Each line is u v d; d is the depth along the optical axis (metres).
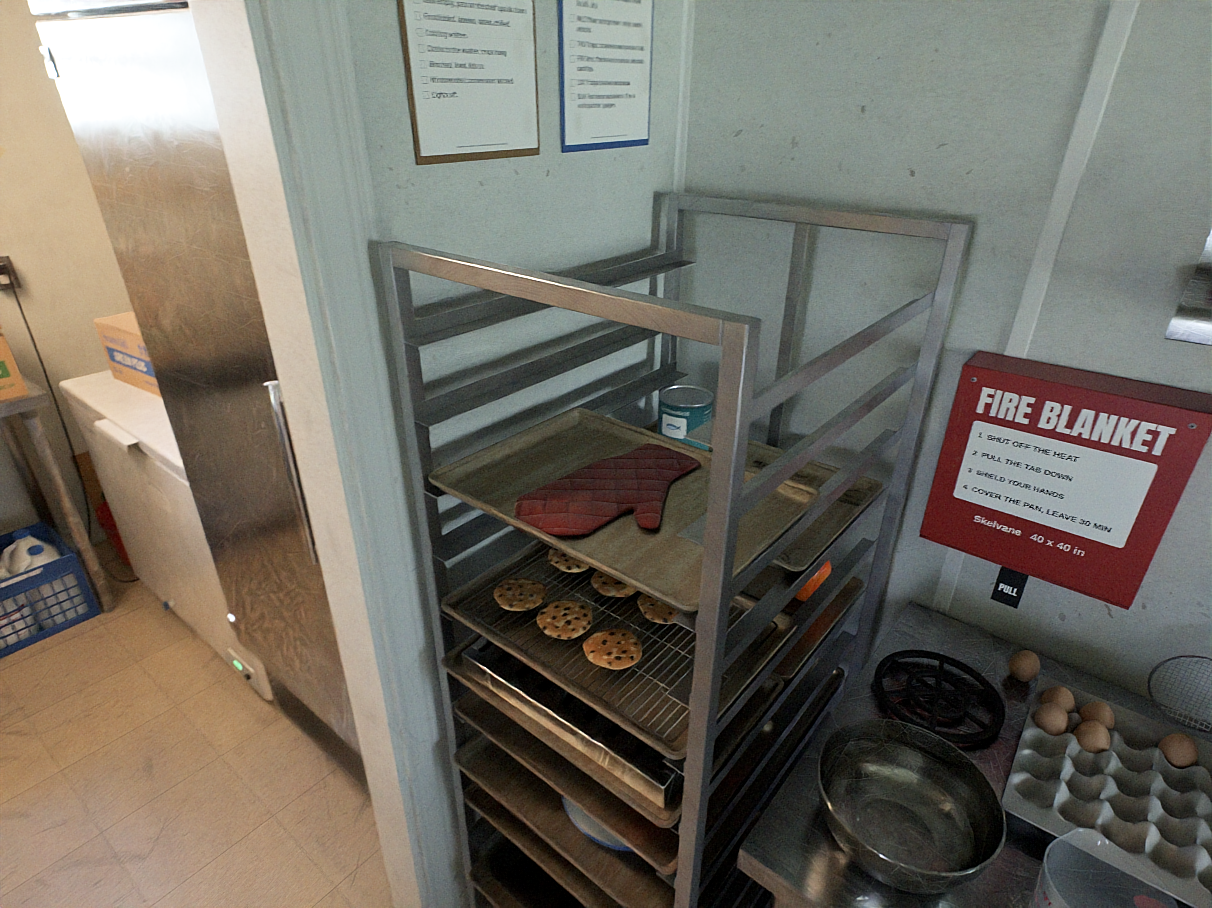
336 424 0.956
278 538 1.503
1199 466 1.020
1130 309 1.004
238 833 1.908
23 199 2.583
